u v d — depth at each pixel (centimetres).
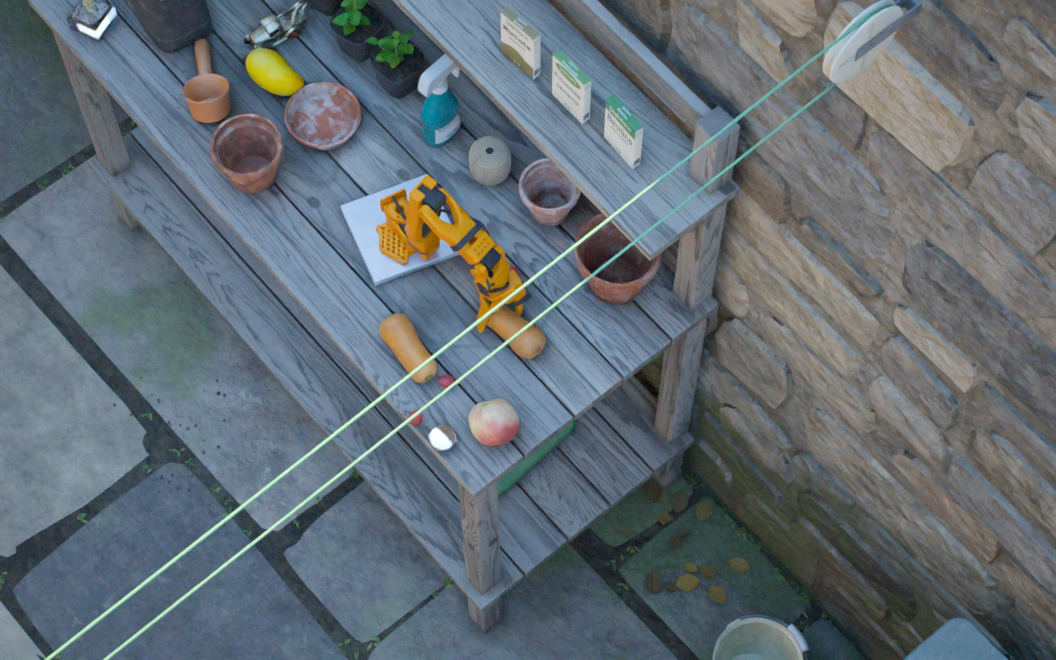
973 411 324.3
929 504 359.8
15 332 463.6
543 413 362.7
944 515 355.0
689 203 333.5
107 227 474.9
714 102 328.9
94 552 441.4
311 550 441.7
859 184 306.7
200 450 451.5
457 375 365.8
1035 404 304.9
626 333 369.3
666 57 334.4
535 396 364.1
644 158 337.0
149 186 452.1
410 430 427.6
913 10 254.7
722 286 370.8
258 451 451.3
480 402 363.6
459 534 417.9
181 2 382.3
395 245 373.2
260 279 443.6
